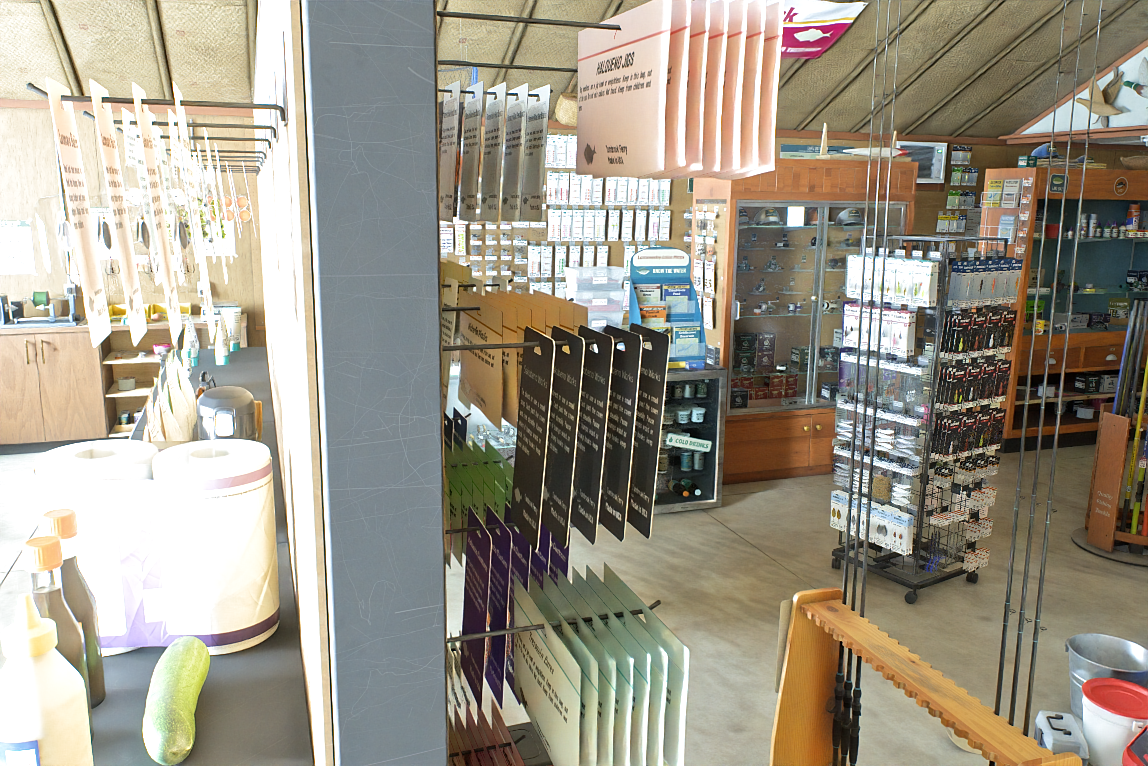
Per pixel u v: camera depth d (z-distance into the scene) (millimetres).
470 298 931
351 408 515
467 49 6508
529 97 1141
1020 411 7241
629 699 671
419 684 561
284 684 876
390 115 491
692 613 4080
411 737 566
